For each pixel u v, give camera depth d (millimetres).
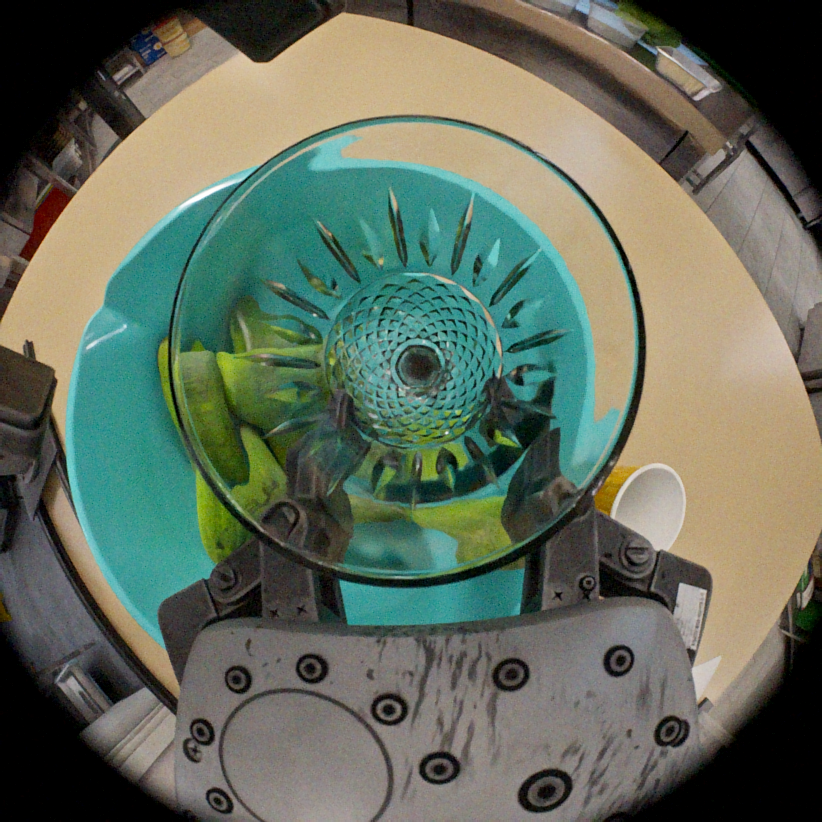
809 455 276
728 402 288
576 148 316
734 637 259
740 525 276
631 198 310
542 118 321
